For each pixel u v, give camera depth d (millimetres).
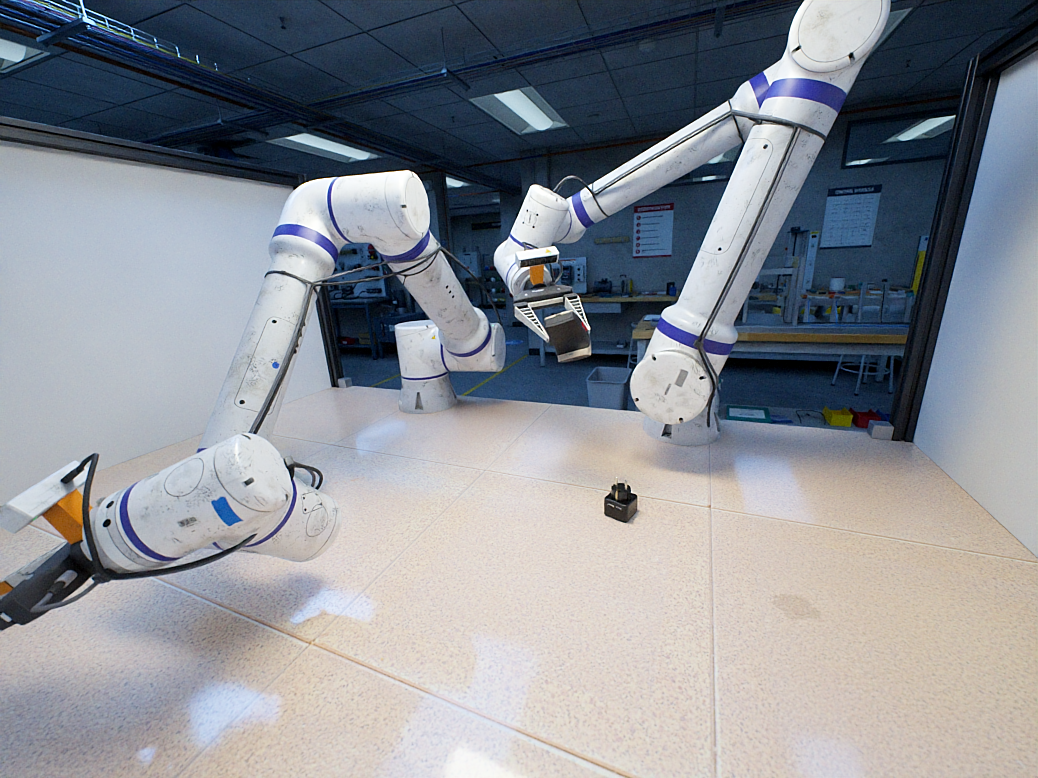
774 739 409
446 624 558
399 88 2735
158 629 572
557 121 4367
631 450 1030
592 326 5644
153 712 463
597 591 600
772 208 709
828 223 4424
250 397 635
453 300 1028
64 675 512
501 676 484
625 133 4694
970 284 825
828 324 2286
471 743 418
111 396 1073
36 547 764
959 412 830
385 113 3727
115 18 2188
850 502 779
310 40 2489
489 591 610
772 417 2762
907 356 975
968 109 809
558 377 4762
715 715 432
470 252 11792
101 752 426
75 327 1003
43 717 464
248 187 1356
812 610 552
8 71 2694
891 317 2401
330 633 553
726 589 593
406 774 395
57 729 450
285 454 1104
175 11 2156
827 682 460
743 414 2770
